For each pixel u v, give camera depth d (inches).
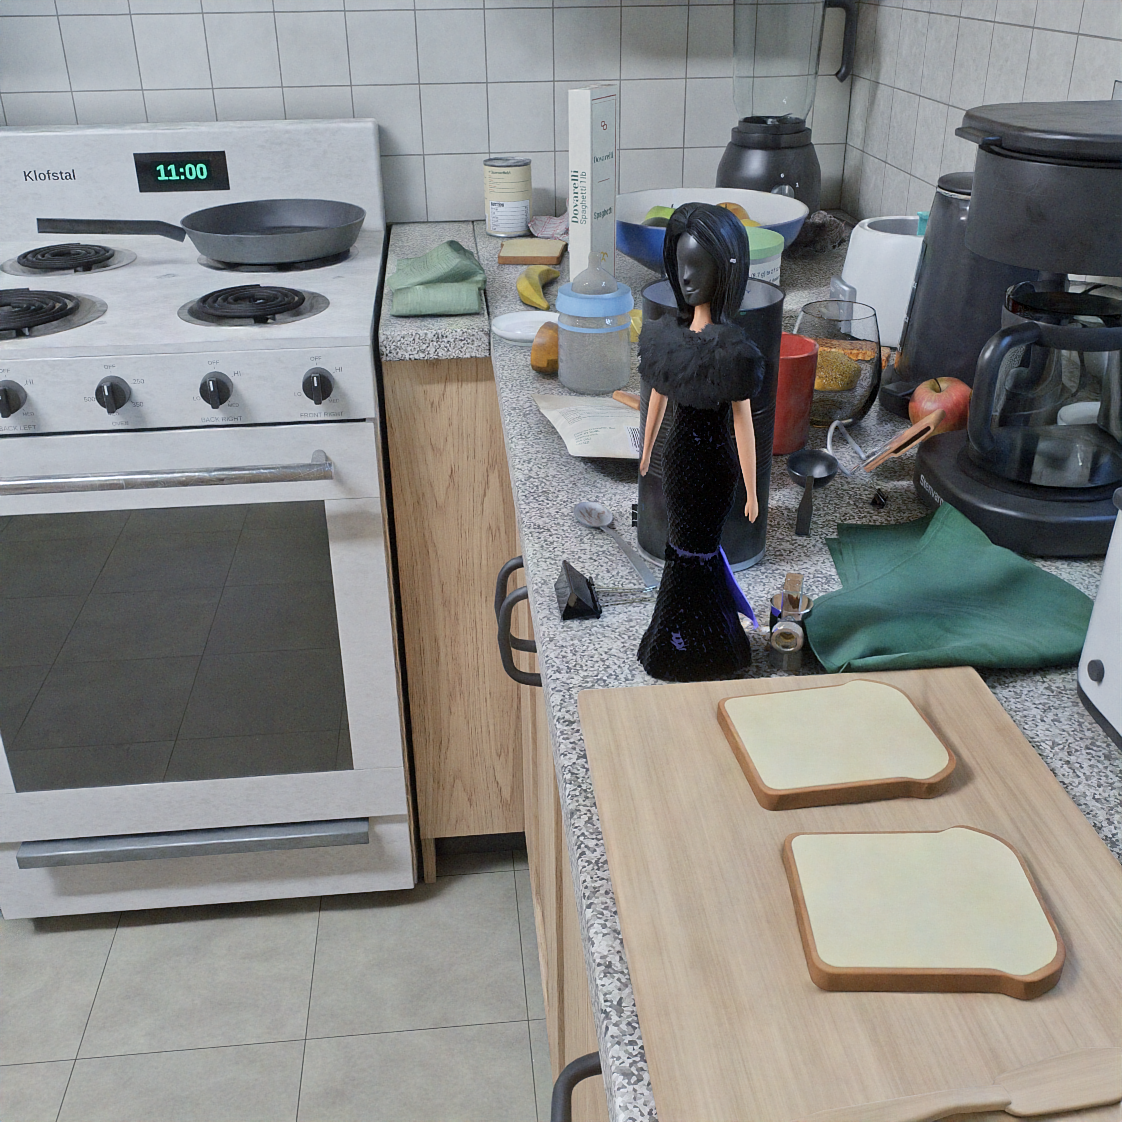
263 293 62.15
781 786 24.87
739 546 35.28
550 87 77.06
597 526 37.95
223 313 58.90
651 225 63.11
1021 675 30.53
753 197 68.67
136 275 67.38
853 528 38.07
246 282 65.75
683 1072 19.22
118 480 56.04
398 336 58.01
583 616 33.19
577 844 25.06
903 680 29.24
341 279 66.12
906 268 52.72
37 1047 64.84
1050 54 53.28
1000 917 21.50
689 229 26.26
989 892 22.06
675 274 27.31
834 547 36.90
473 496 63.27
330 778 67.72
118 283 65.84
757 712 27.24
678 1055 19.51
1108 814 25.70
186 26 73.44
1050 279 40.73
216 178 74.62
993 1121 18.37
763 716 27.10
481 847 78.01
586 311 47.57
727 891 22.85
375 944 71.21
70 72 73.97
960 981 20.47
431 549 64.44
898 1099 18.26
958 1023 20.03
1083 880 23.01
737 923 22.10
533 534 38.05
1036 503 35.96
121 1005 67.33
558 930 48.99
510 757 71.13
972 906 21.75
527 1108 61.13
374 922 72.80
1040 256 32.80
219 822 68.35
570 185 57.72
